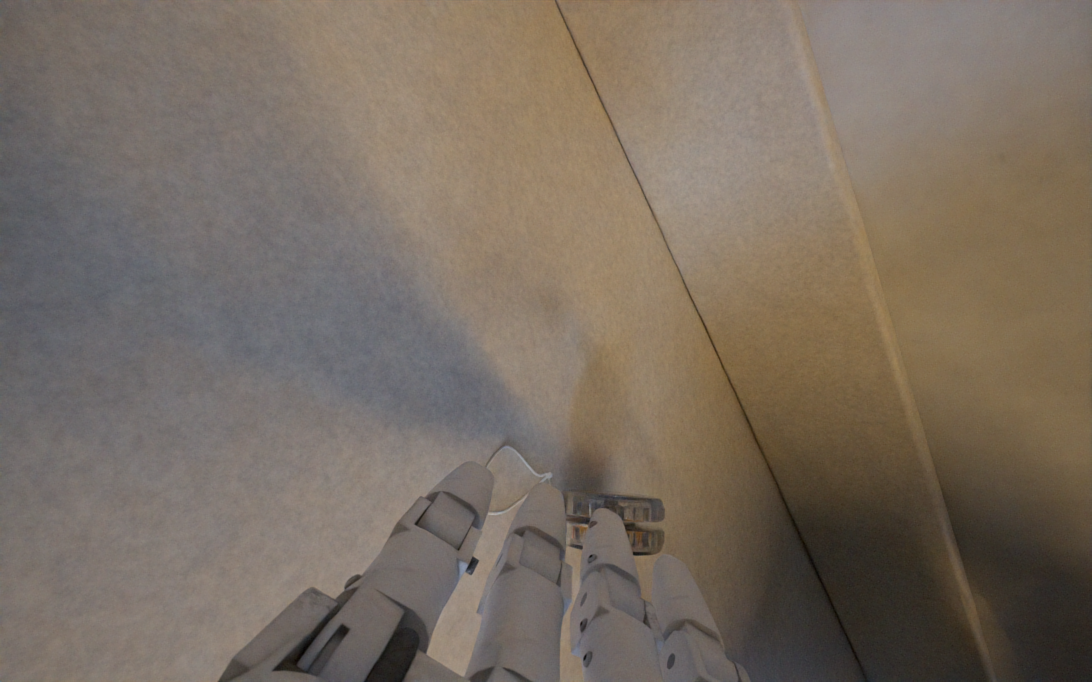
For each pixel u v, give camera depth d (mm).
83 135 96
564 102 215
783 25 180
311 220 127
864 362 241
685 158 229
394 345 139
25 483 84
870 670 395
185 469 100
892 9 175
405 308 143
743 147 212
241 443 108
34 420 86
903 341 243
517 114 191
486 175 174
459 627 141
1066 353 208
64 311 91
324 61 136
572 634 92
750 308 258
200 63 113
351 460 125
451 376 151
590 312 207
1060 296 198
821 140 195
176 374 102
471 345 159
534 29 207
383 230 141
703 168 227
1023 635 312
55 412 88
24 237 88
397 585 62
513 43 196
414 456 138
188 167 108
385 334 137
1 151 88
